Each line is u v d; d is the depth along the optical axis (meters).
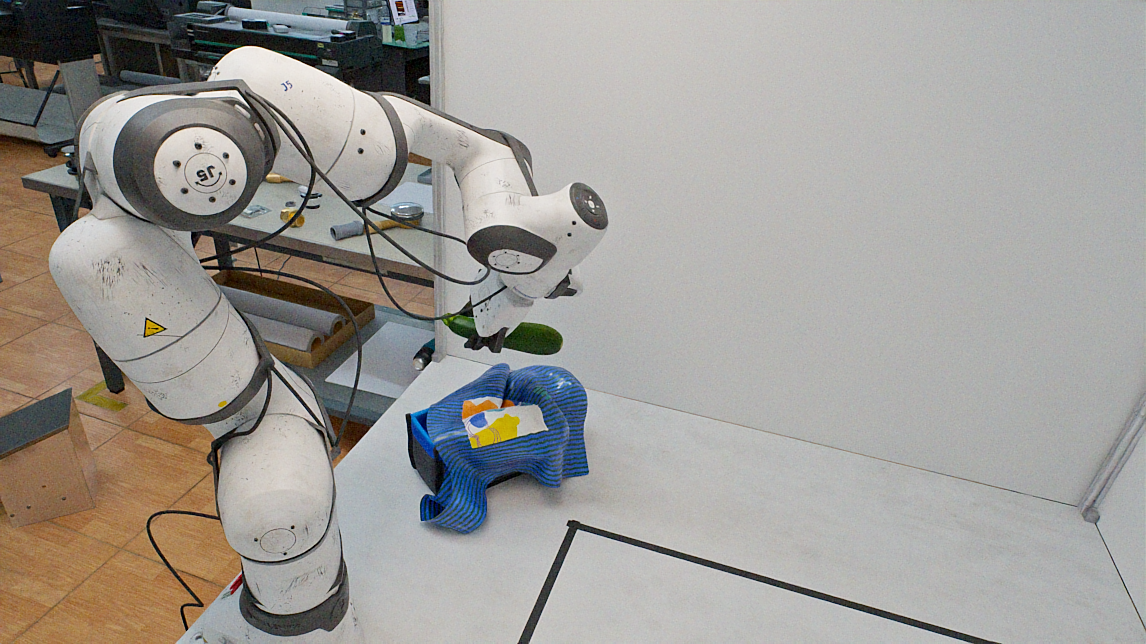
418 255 1.839
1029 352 1.198
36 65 6.695
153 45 5.501
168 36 4.543
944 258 1.169
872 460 1.372
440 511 1.163
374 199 0.757
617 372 1.469
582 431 1.287
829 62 1.088
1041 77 1.015
